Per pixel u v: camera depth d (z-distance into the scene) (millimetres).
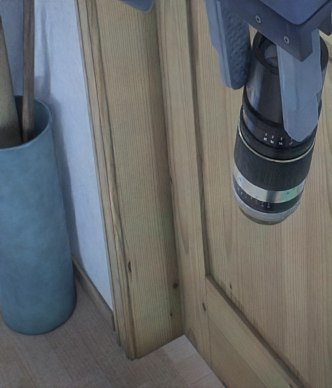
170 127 2038
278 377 1942
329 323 1715
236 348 2074
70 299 2349
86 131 2121
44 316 2305
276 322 1887
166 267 2210
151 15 1946
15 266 2233
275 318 1886
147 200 2110
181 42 1884
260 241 1848
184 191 2070
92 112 2012
